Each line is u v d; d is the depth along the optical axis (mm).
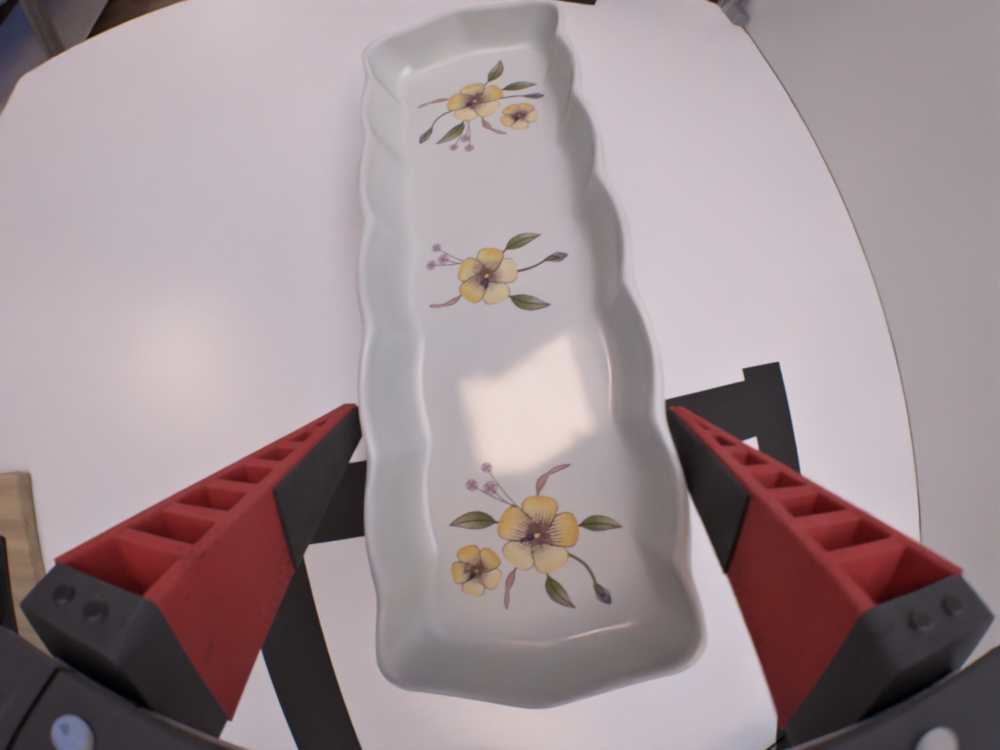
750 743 224
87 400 198
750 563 79
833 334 303
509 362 151
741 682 233
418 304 162
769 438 271
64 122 223
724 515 91
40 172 212
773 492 80
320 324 234
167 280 222
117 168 227
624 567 130
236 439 214
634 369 134
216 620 60
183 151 238
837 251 325
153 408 207
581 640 126
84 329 205
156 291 219
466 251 163
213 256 230
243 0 274
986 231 199
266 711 184
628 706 219
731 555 87
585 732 212
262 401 221
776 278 300
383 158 166
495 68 183
